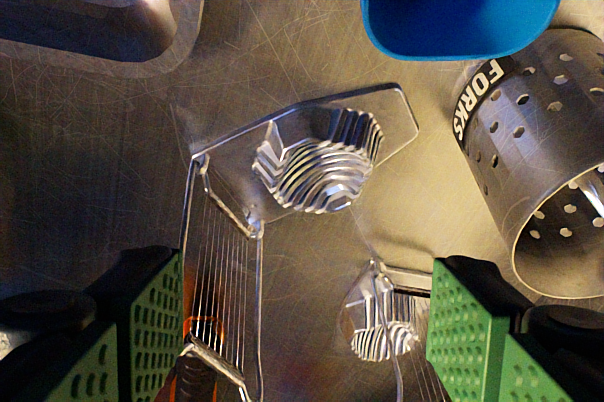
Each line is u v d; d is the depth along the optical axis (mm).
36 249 366
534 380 71
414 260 411
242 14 266
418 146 334
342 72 294
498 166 260
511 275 436
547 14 173
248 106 303
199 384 424
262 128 309
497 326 88
